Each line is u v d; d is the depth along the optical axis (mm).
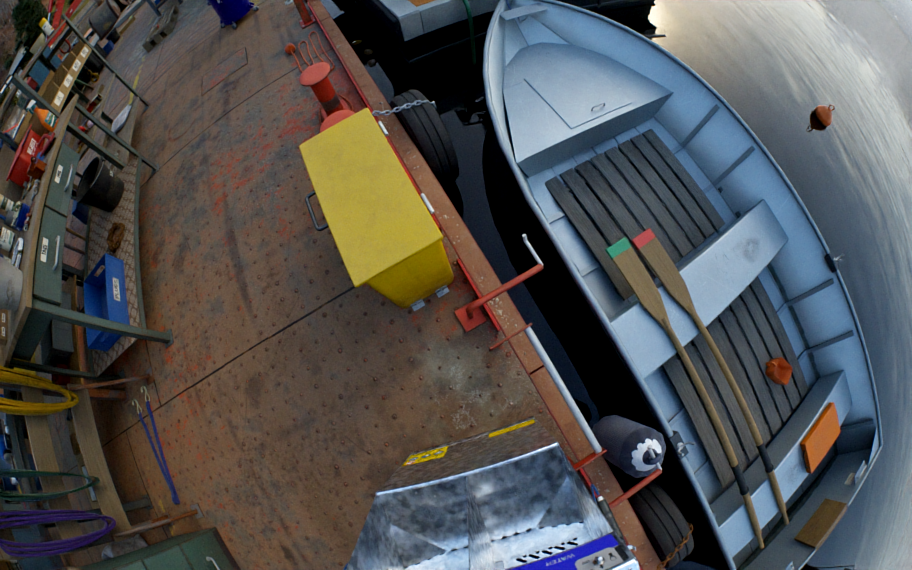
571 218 1846
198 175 1511
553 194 1896
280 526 1002
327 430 1118
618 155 1948
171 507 1003
